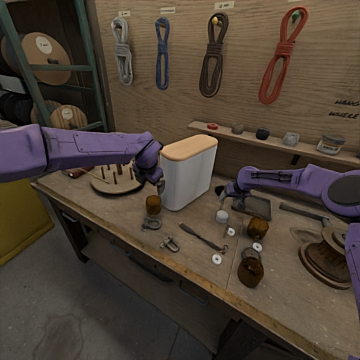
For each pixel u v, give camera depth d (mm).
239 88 875
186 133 1156
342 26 630
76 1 1054
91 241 1460
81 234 1345
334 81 702
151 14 916
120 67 1092
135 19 968
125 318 1189
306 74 730
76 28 1217
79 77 1431
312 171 367
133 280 1217
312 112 778
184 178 777
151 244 707
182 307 1097
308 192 352
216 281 597
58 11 1225
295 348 477
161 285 1197
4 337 1100
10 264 1467
